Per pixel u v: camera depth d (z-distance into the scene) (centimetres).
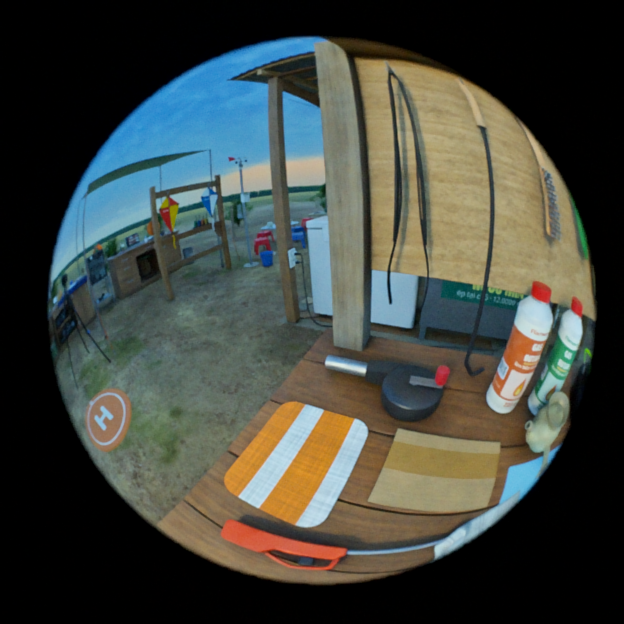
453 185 32.3
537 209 25.3
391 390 34.6
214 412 135.6
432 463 25.6
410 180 35.2
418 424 32.6
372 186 38.4
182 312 263.4
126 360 178.6
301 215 1040.4
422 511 19.3
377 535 17.4
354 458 28.7
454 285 161.5
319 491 24.4
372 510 21.2
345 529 19.0
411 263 41.9
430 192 34.7
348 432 32.8
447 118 26.0
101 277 284.0
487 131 23.2
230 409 138.7
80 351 182.7
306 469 27.5
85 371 151.3
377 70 24.6
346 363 42.5
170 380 159.9
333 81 26.8
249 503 22.3
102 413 111.3
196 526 16.2
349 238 40.6
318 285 219.9
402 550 13.1
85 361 166.8
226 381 161.7
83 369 153.1
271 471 27.2
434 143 30.0
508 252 32.4
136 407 129.4
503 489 16.3
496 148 24.3
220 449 111.2
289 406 38.0
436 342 186.9
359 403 38.0
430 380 34.2
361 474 26.4
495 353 163.3
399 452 28.4
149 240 369.6
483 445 25.6
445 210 35.0
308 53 83.6
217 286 328.8
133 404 131.4
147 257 413.8
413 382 34.5
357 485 24.9
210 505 20.8
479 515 14.1
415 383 34.5
